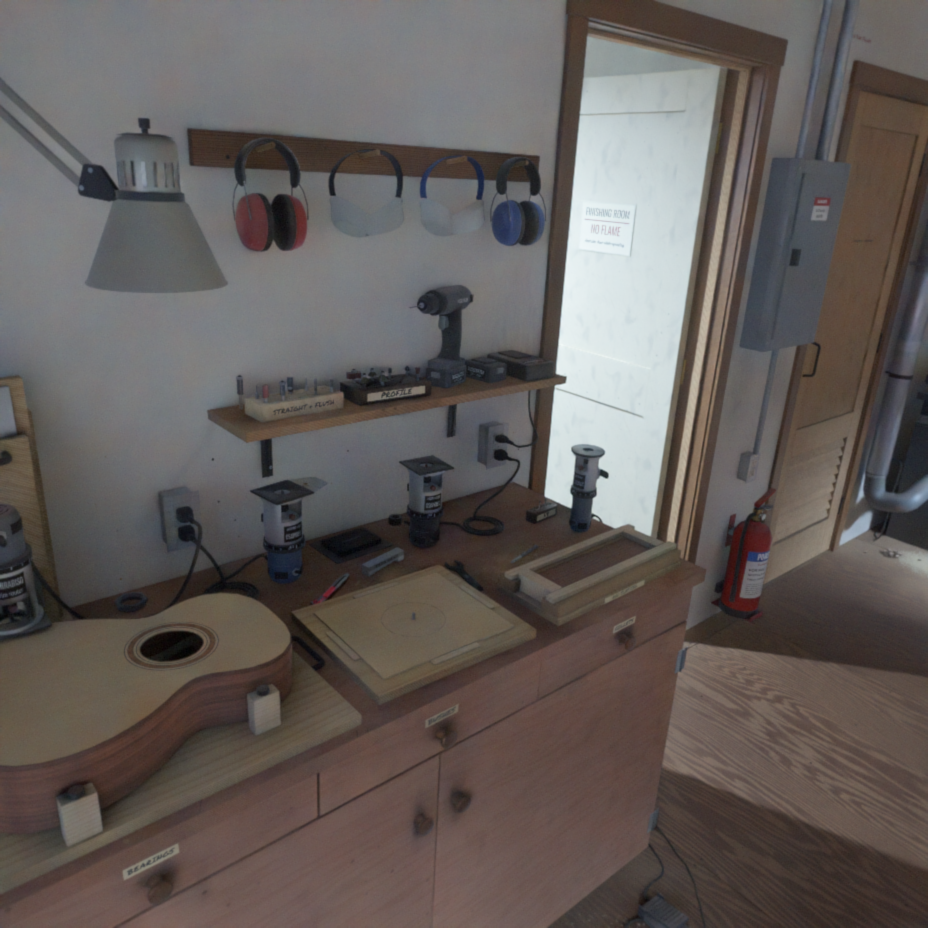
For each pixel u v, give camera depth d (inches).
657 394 110.91
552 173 75.13
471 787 55.31
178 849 39.94
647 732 70.77
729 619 126.37
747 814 87.13
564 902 70.27
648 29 76.61
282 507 59.89
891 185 123.71
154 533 59.73
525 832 62.07
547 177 74.87
